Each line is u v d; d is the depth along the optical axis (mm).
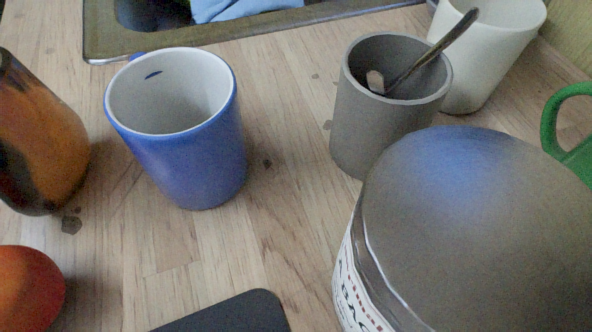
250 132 311
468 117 327
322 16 409
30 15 405
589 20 351
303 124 318
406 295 119
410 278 122
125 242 250
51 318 200
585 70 367
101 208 265
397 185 144
